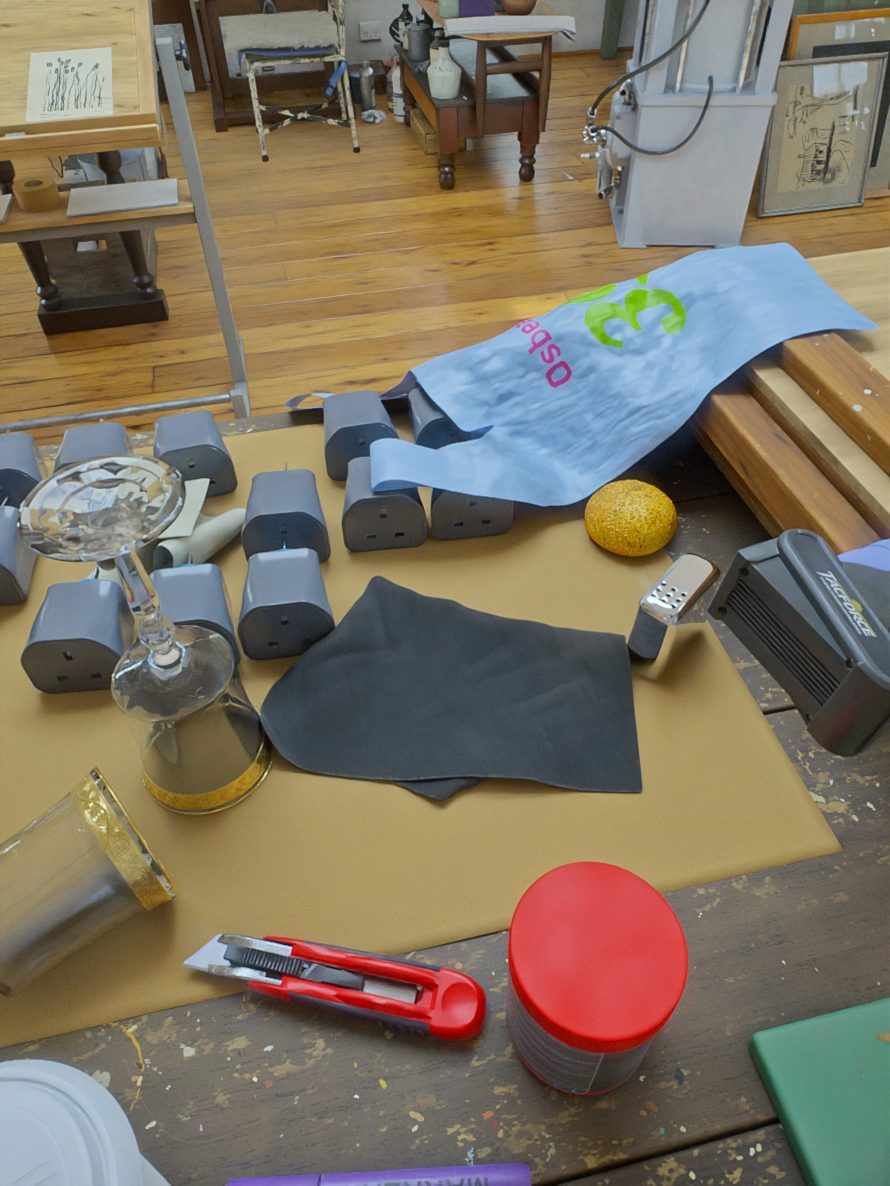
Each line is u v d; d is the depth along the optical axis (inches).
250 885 18.65
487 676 22.45
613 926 14.14
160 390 95.50
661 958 13.76
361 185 136.67
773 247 27.89
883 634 13.22
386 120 158.64
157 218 80.00
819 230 121.86
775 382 23.85
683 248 118.53
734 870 18.70
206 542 24.72
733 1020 16.56
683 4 100.27
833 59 115.74
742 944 17.58
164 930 17.98
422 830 19.48
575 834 19.35
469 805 19.90
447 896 18.36
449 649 22.79
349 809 19.90
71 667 21.69
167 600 21.96
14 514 24.71
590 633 22.77
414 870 18.81
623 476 28.45
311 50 133.46
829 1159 14.42
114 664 21.75
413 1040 16.41
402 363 98.61
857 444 21.77
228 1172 14.97
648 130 107.70
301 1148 15.20
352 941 17.75
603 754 20.77
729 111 105.64
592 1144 15.17
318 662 21.99
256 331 104.41
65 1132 9.68
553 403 27.51
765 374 24.15
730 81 104.95
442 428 27.57
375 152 147.03
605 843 19.19
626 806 19.83
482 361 27.68
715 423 24.73
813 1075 15.31
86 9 70.89
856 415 21.54
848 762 20.57
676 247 118.79
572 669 22.34
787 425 23.23
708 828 19.41
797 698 14.16
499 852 19.06
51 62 66.16
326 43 132.71
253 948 16.97
